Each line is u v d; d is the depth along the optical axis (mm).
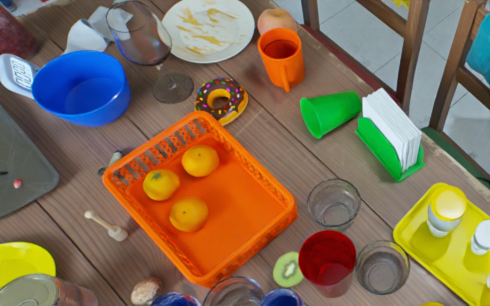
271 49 1014
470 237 925
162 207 885
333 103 950
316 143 982
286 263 829
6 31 936
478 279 891
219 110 950
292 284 834
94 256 839
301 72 1016
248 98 1011
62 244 843
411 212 925
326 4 2124
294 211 869
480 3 995
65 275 821
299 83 1036
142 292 789
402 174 967
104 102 948
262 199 913
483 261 907
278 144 972
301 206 919
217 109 951
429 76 2017
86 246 845
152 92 992
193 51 1035
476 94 1170
